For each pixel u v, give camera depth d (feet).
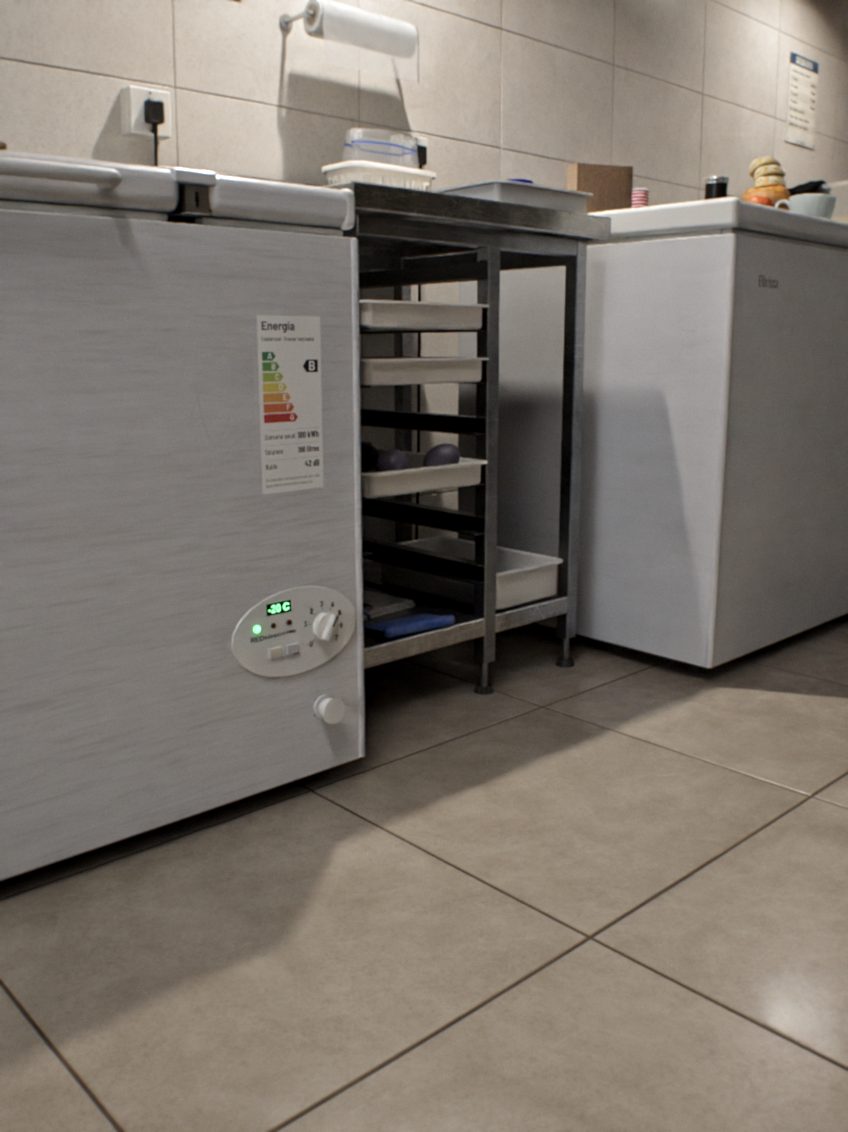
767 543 6.539
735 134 10.325
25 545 3.619
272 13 6.468
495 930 3.641
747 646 6.570
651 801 4.687
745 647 6.554
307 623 4.550
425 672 6.583
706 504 6.124
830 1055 2.950
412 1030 3.093
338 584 4.655
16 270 3.440
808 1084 2.831
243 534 4.257
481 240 5.539
